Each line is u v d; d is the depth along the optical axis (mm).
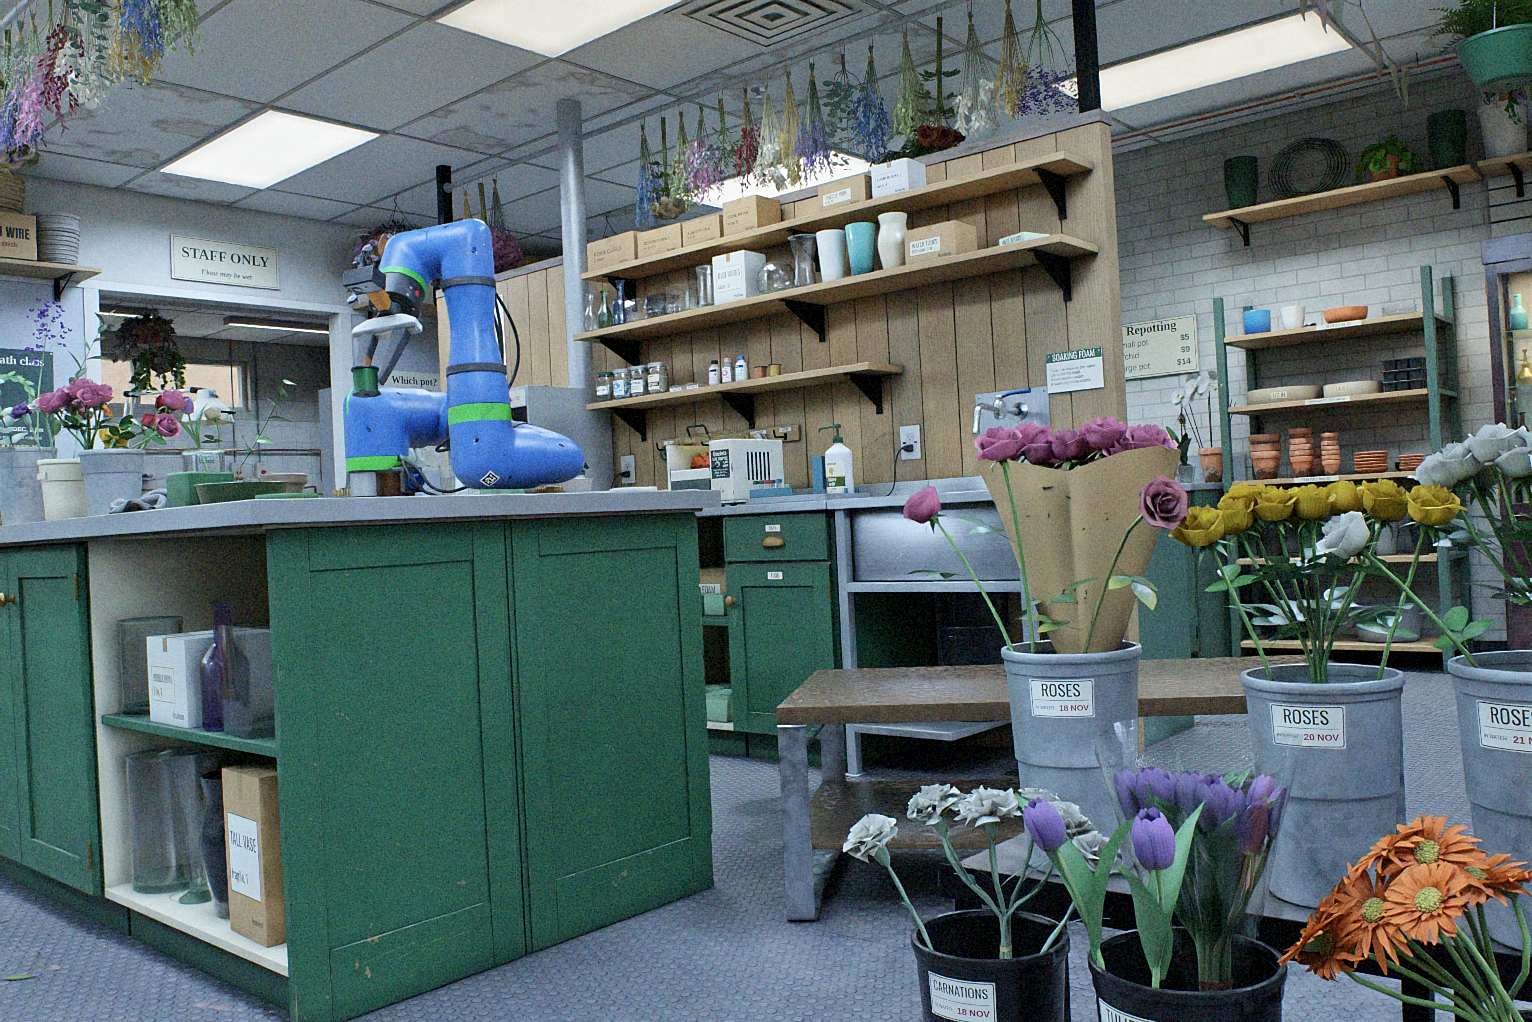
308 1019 2037
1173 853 1050
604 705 2570
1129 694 1468
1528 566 5135
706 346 5122
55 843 2706
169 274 6615
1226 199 6374
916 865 2876
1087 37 3987
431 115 5596
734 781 3919
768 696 4161
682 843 2715
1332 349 6046
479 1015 2096
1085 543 1486
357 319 7468
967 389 4306
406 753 2210
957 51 5141
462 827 2292
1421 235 5765
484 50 4872
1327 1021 1888
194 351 11086
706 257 5011
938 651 4345
